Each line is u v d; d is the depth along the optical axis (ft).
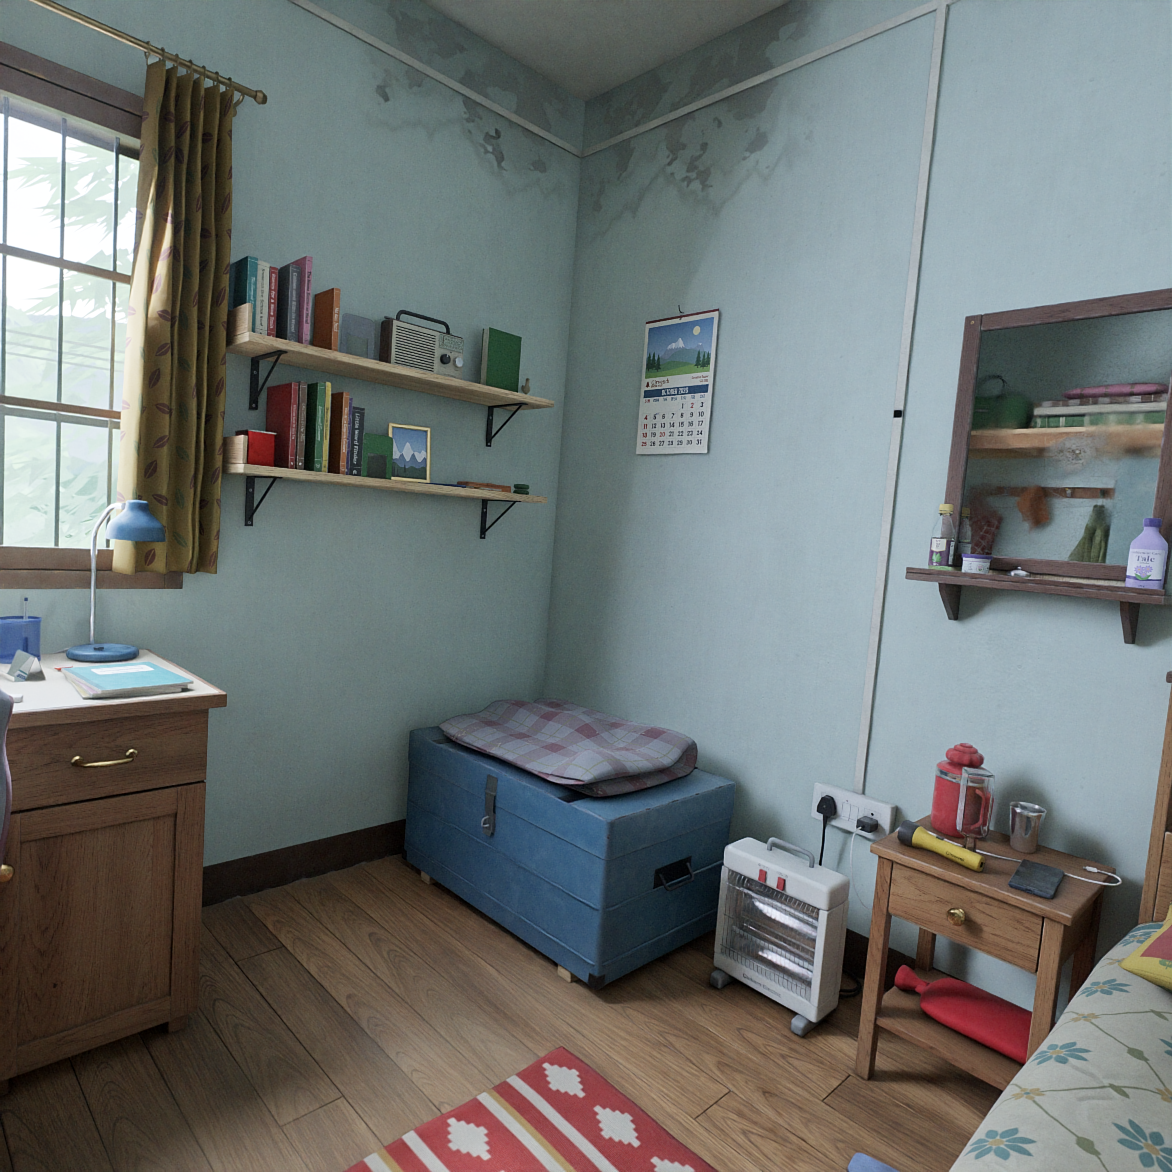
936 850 5.240
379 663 8.120
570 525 9.415
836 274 6.904
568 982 6.386
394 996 6.027
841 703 6.885
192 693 5.149
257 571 7.128
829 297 6.954
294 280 6.549
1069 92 5.598
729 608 7.744
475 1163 4.500
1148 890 4.813
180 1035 5.409
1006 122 5.899
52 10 5.403
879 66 6.614
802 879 5.994
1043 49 5.717
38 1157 4.339
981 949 4.924
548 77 8.756
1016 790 5.866
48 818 4.665
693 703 8.074
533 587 9.489
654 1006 6.150
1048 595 5.707
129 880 5.043
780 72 7.270
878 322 6.628
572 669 9.398
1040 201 5.735
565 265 9.273
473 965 6.526
